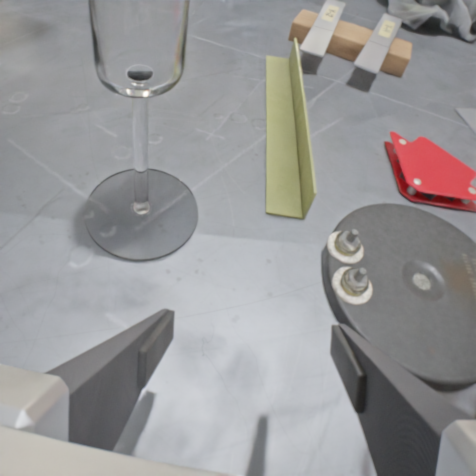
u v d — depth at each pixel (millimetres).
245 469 141
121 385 75
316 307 194
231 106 319
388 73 376
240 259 214
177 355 174
